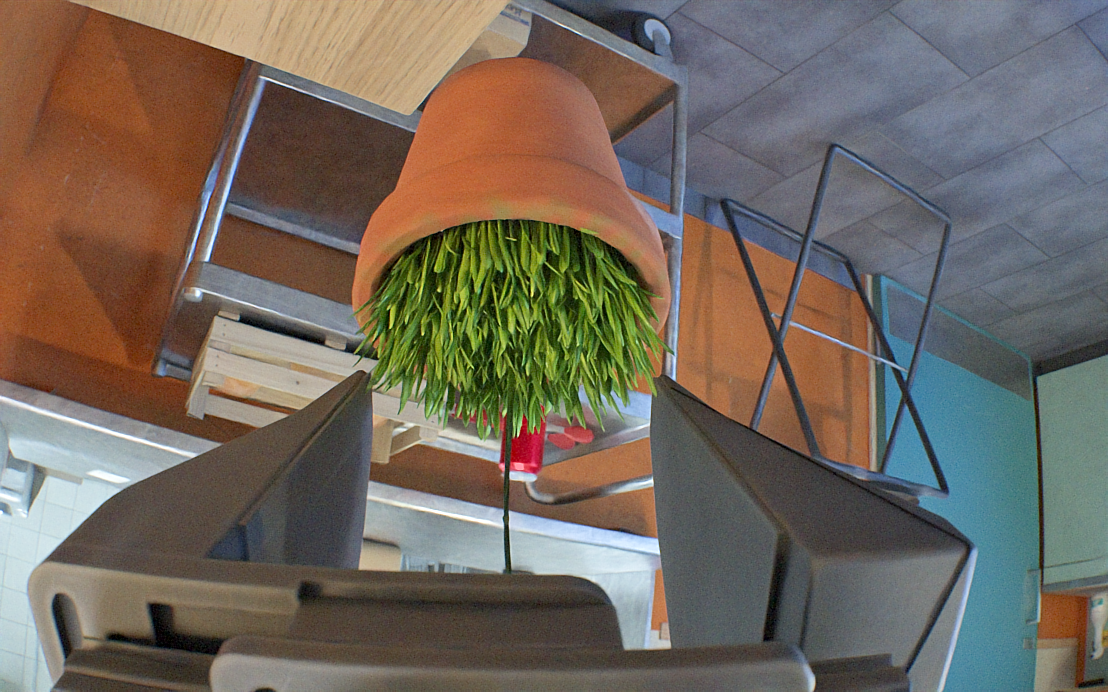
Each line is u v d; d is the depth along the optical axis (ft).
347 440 0.443
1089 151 5.931
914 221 7.419
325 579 0.251
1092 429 8.913
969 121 5.932
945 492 6.384
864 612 0.279
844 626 0.280
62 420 3.772
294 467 0.350
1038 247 7.483
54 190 4.572
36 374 4.281
